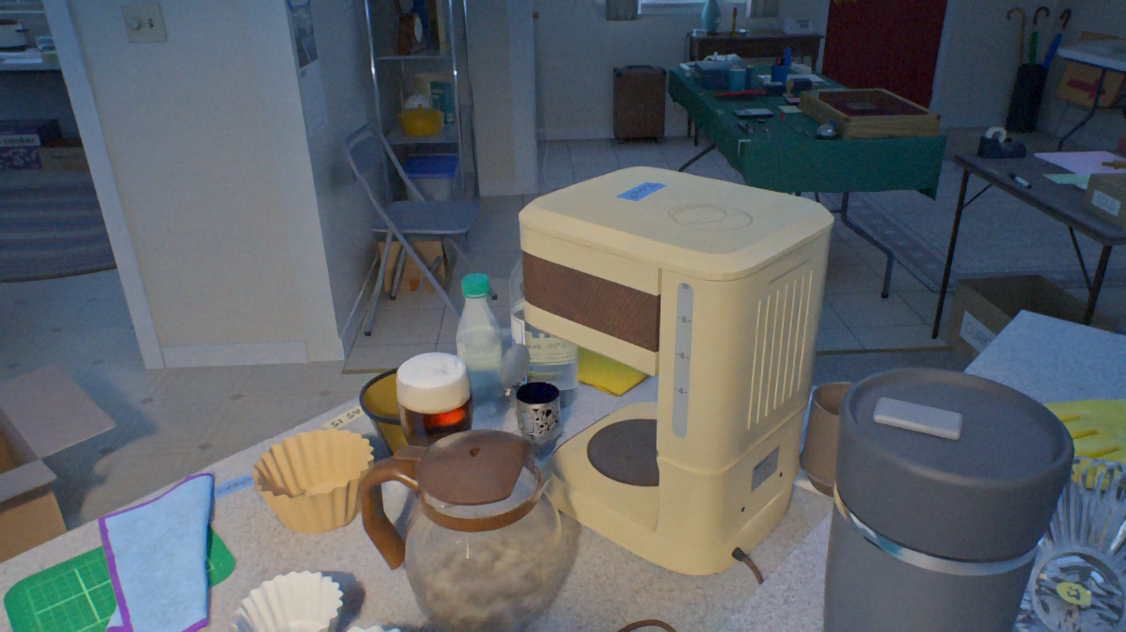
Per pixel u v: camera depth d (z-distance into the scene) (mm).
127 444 2637
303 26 2780
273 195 2842
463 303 3584
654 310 685
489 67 4702
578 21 5967
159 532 843
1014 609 343
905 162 3105
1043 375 798
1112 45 4904
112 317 3506
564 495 855
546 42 6017
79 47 2599
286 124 2741
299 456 910
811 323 770
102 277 3913
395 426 923
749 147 3053
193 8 2574
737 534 779
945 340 3201
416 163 4233
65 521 2299
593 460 882
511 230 4438
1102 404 720
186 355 3071
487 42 4643
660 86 5962
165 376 3035
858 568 351
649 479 850
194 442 2640
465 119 4820
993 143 2857
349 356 3154
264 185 2825
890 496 323
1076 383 784
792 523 856
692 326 664
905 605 339
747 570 795
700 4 5924
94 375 3050
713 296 645
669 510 761
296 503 814
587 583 783
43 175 5563
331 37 3165
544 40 6010
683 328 669
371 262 3746
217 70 2656
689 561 774
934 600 332
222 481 937
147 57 2629
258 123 2735
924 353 3108
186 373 3053
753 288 661
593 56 6077
